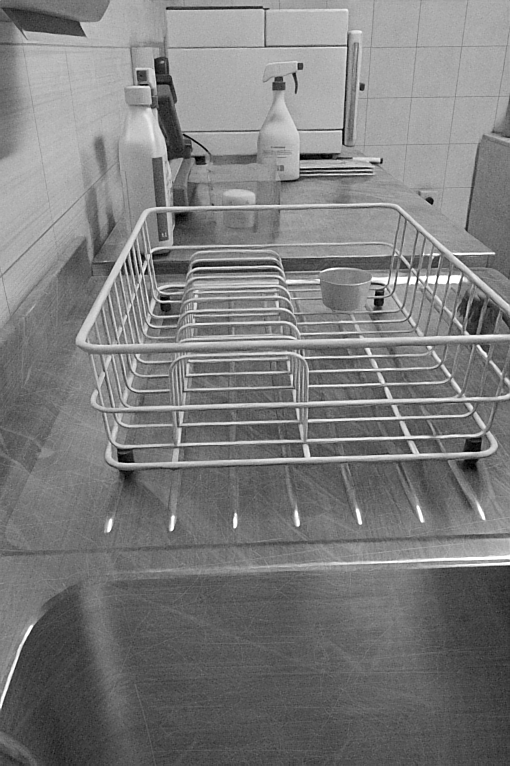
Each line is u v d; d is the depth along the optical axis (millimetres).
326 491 474
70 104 886
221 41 1701
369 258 996
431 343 417
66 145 858
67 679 399
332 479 487
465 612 417
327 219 1210
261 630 416
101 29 1120
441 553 406
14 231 644
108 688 427
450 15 2648
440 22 2658
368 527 438
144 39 1695
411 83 2765
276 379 631
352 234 1109
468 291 754
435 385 622
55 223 793
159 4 2100
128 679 430
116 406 591
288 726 460
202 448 527
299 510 454
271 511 454
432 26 2664
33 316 647
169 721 452
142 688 436
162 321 776
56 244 795
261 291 798
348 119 1813
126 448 486
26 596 377
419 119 2837
